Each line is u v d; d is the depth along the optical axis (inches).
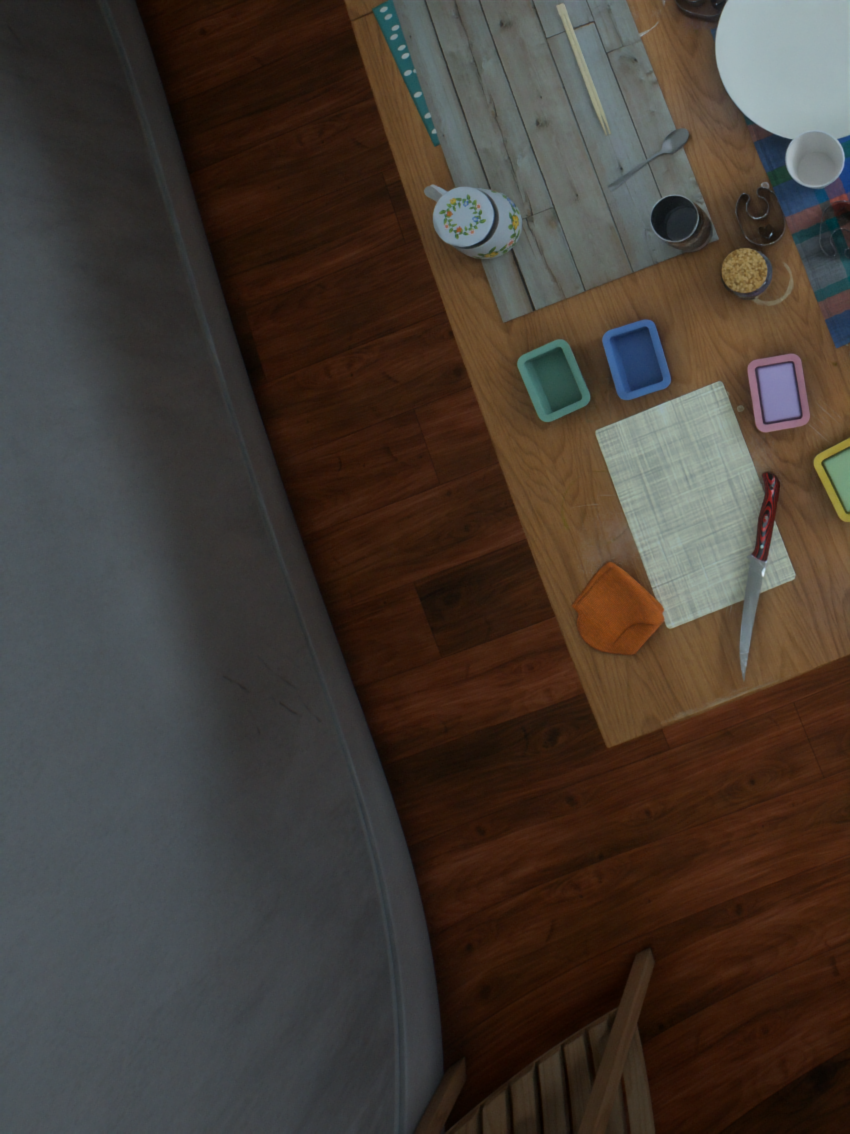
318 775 75.13
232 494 78.22
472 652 83.75
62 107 76.56
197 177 88.55
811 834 82.18
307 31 90.32
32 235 68.85
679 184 52.91
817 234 52.73
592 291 52.29
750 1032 80.20
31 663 58.78
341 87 89.69
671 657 50.07
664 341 52.01
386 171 88.78
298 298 87.30
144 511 68.30
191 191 88.01
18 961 56.96
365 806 78.38
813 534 50.88
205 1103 64.15
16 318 65.13
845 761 82.98
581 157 53.04
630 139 53.18
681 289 52.35
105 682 61.72
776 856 81.91
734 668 50.04
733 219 52.83
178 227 84.06
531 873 81.49
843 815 82.41
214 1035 64.46
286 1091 68.39
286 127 89.19
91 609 62.25
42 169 72.11
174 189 85.44
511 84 53.49
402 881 79.61
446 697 83.23
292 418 86.00
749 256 49.21
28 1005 57.30
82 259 71.93
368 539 84.81
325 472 85.46
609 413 51.53
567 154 53.05
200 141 88.97
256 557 78.04
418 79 53.59
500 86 53.47
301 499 85.14
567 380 51.56
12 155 70.46
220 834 65.91
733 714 83.38
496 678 83.50
